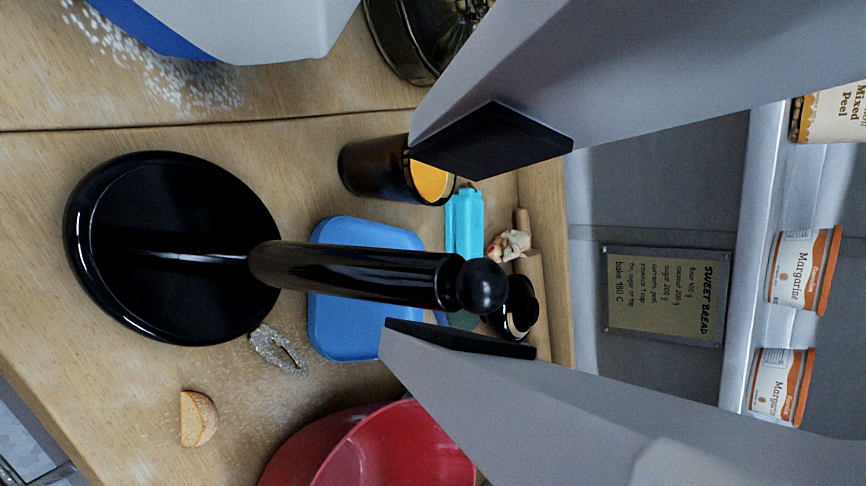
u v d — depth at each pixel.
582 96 0.058
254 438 0.535
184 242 0.416
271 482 0.482
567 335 1.009
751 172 0.516
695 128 0.760
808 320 0.821
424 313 0.740
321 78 0.528
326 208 0.561
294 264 0.352
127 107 0.394
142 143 0.405
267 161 0.494
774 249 0.614
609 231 0.906
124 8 0.335
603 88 0.055
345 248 0.338
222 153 0.457
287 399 0.562
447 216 0.736
